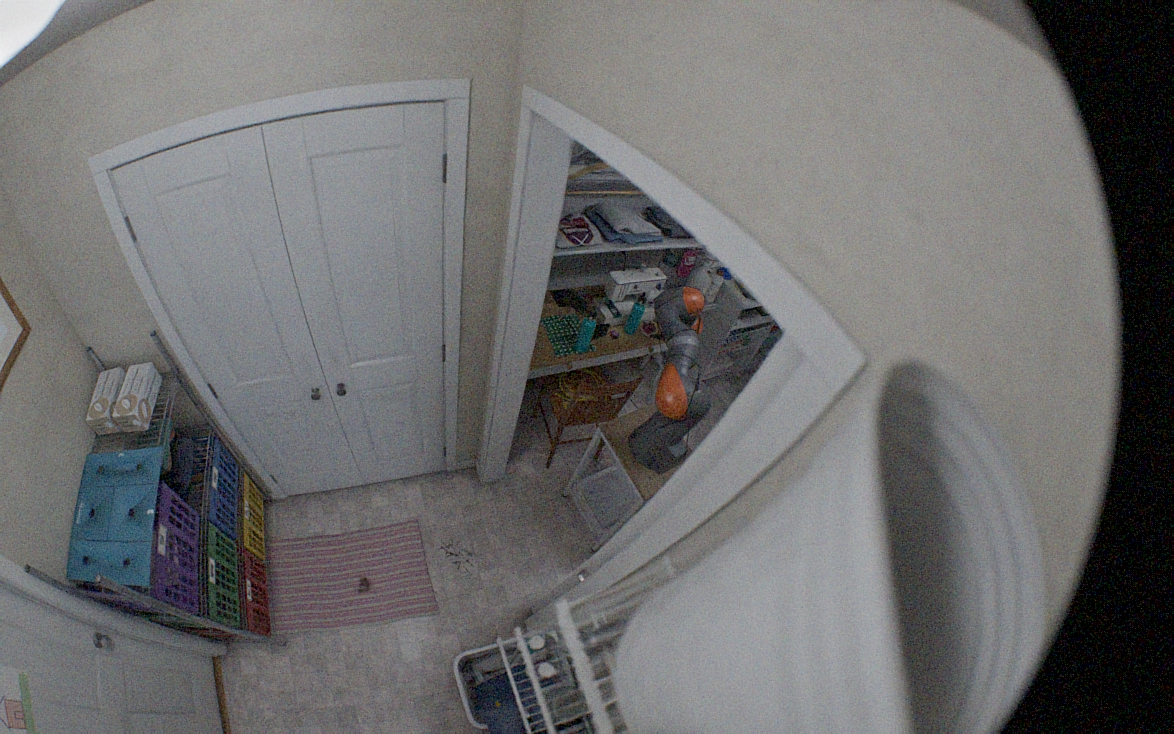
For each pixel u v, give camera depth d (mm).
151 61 614
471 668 1380
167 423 1302
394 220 1197
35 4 88
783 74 283
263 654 1536
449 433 2104
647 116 535
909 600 159
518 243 1206
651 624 298
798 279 345
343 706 1413
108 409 1035
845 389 300
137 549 815
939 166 147
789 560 147
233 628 1167
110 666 722
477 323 1604
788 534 158
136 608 903
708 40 364
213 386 1445
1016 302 94
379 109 936
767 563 169
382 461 2176
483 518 2223
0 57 98
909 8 100
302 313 1337
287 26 701
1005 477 92
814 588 115
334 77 837
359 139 981
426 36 821
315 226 1128
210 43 655
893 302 232
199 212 966
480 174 1156
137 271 990
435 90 927
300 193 1039
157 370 1295
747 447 444
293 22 698
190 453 1388
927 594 140
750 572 183
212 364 1367
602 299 2318
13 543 499
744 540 225
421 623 1780
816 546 129
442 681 1564
